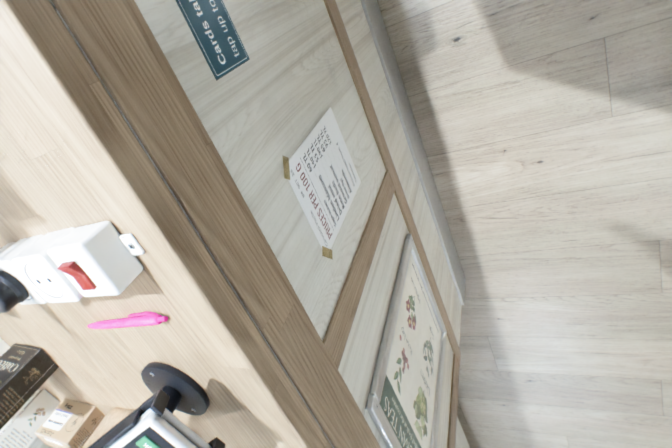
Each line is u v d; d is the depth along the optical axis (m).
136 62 0.331
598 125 0.968
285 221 0.491
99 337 0.486
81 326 0.488
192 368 0.438
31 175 0.346
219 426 0.500
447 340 1.058
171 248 0.331
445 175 1.186
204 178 0.376
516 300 1.337
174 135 0.353
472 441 1.861
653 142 0.946
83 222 0.357
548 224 1.151
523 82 0.977
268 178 0.475
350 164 0.692
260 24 0.518
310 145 0.577
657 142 0.943
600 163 1.013
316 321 0.513
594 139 0.988
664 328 1.195
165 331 0.414
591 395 1.442
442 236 1.177
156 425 0.354
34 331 0.560
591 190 1.056
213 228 0.375
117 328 0.453
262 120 0.485
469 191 1.185
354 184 0.692
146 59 0.340
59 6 0.282
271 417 0.432
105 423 0.587
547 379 1.478
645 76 0.883
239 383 0.416
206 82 0.409
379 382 0.619
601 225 1.097
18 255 0.364
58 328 0.520
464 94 1.043
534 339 1.399
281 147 0.511
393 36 1.029
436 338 0.956
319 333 0.514
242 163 0.437
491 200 1.175
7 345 0.640
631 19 0.840
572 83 0.941
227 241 0.388
